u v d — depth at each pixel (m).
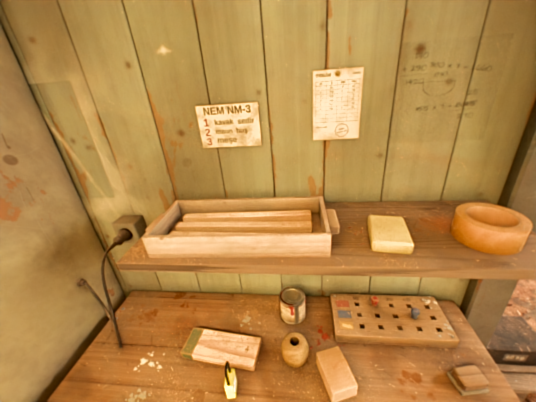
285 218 0.570
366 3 0.475
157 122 0.621
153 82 0.580
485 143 0.562
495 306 0.725
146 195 0.720
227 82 0.563
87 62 0.576
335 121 0.573
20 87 0.590
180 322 0.763
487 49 0.487
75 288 0.721
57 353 0.666
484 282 0.692
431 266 0.429
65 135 0.663
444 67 0.507
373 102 0.550
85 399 0.592
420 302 0.729
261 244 0.468
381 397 0.553
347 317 0.702
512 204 0.586
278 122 0.590
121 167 0.688
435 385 0.566
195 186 0.690
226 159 0.645
